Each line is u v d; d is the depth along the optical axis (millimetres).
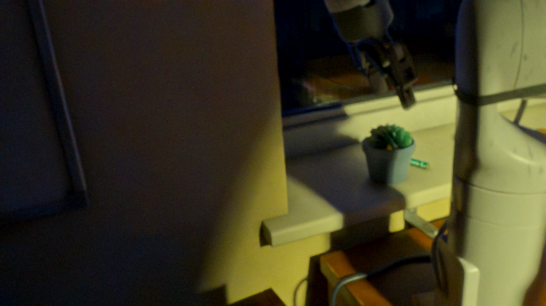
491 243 385
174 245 574
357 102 854
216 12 505
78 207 498
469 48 344
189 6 493
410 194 646
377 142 718
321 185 693
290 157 805
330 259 615
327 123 812
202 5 498
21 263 511
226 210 586
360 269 590
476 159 366
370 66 685
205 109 535
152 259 568
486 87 338
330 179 711
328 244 664
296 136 796
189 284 599
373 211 626
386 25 585
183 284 596
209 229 585
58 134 472
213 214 580
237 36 522
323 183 699
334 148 832
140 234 553
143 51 490
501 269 388
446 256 439
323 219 601
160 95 511
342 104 843
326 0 584
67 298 543
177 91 516
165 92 512
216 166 562
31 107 455
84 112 487
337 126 821
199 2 496
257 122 564
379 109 860
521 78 334
